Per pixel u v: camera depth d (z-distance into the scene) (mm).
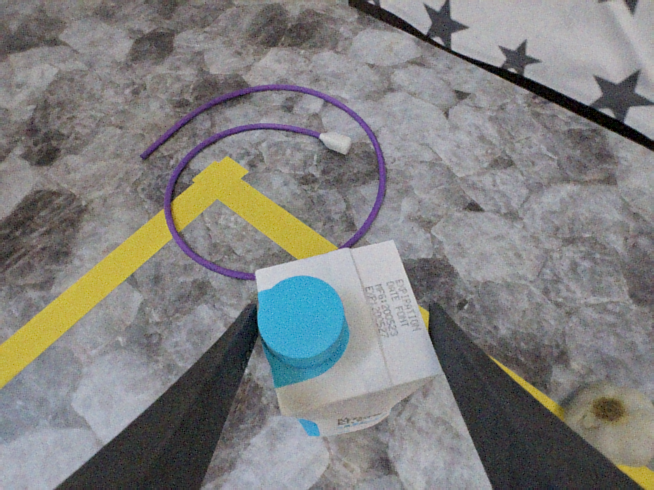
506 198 344
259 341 291
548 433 80
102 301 307
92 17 471
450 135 378
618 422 230
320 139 378
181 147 376
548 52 382
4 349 291
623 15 324
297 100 402
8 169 368
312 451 258
